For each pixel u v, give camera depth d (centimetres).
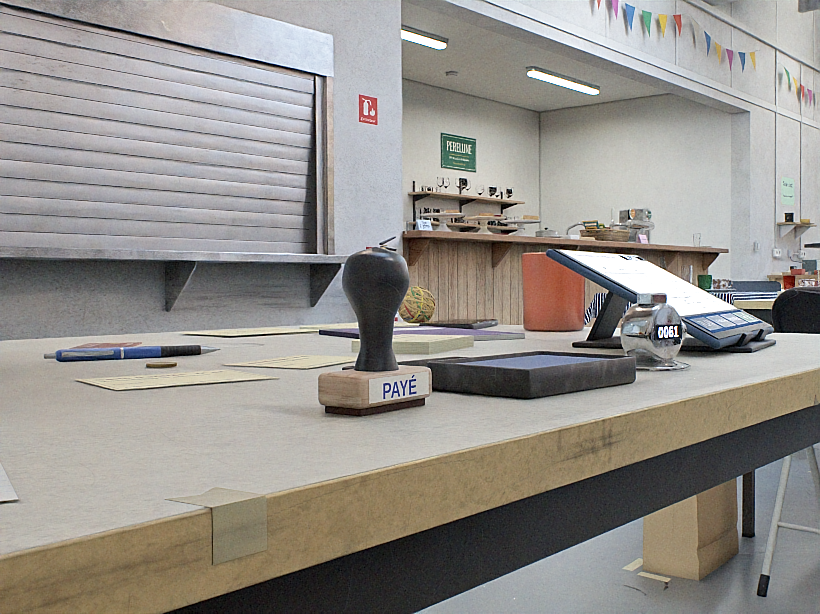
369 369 43.8
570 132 1066.6
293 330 115.3
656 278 90.0
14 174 366.1
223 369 65.9
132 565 23.3
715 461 56.4
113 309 393.6
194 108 428.4
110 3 388.8
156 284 409.5
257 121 456.7
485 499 34.7
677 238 985.3
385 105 520.9
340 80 493.9
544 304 112.9
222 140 441.9
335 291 493.3
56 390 53.4
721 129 951.1
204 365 69.3
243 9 443.9
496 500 35.3
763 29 956.1
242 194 452.6
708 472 55.6
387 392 43.2
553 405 45.7
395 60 526.8
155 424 40.2
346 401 42.3
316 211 484.4
